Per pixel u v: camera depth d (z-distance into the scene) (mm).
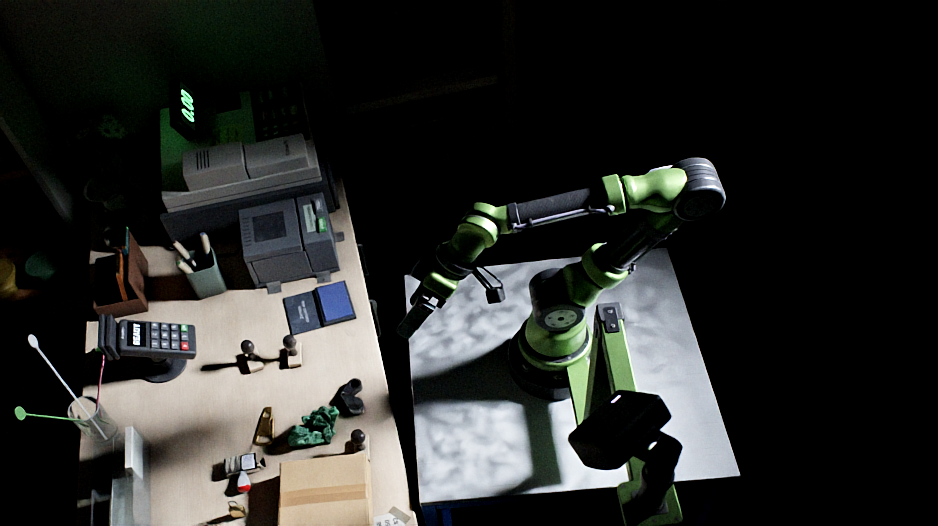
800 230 2918
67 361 2345
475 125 2410
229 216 1938
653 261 1752
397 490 1536
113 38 1966
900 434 2430
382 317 2934
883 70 2480
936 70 2515
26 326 2197
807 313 2712
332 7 2471
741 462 2442
